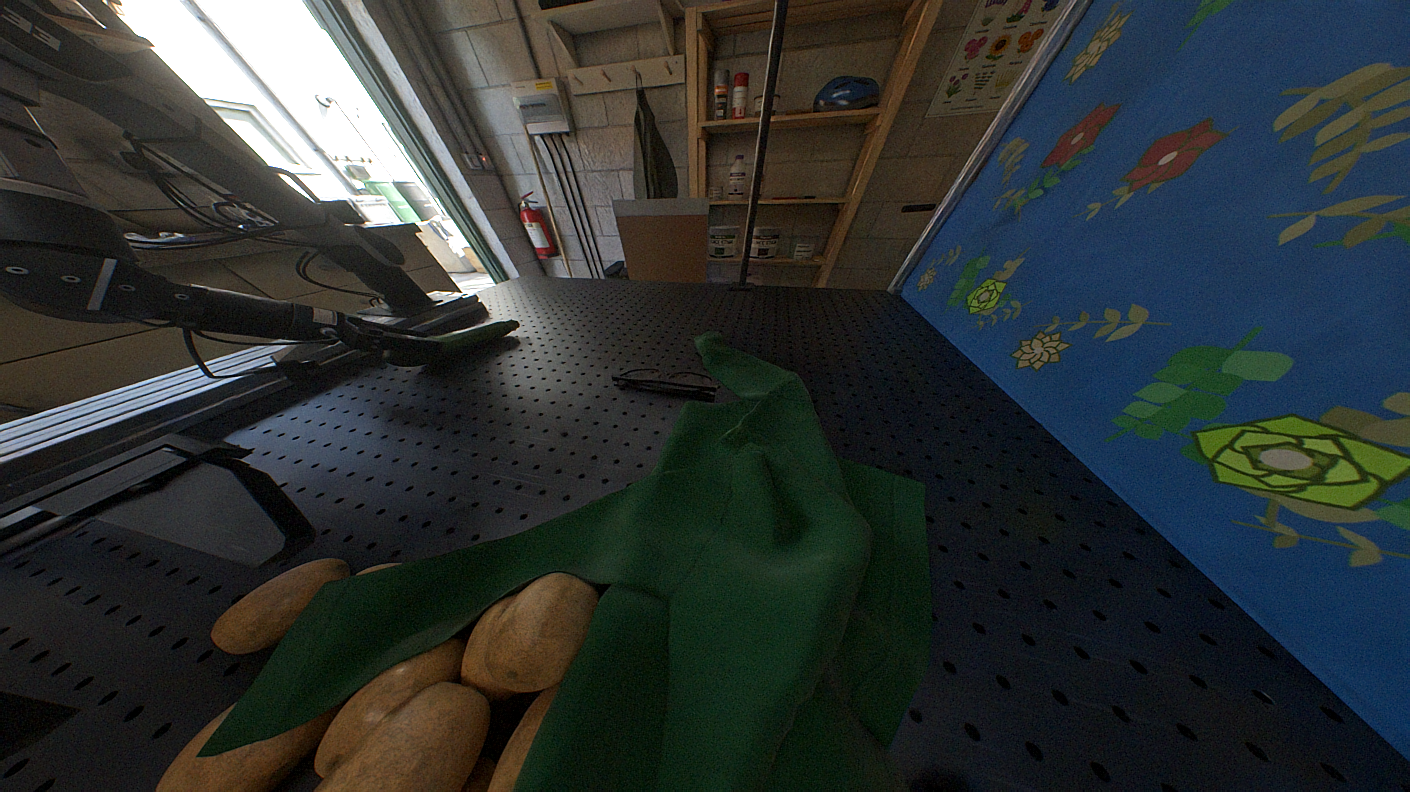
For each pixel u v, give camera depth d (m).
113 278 0.211
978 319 0.406
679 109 1.384
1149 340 0.228
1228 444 0.183
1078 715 0.136
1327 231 0.164
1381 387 0.143
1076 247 0.296
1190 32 0.241
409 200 4.567
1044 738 0.130
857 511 0.201
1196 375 0.201
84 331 0.552
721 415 0.314
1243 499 0.174
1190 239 0.217
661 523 0.207
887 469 0.254
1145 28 0.274
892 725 0.134
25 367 0.512
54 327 0.527
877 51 1.116
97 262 0.209
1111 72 0.296
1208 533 0.184
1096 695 0.141
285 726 0.119
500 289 0.760
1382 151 0.154
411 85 1.344
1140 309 0.237
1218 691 0.141
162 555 0.207
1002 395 0.338
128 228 0.819
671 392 0.358
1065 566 0.188
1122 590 0.176
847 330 0.497
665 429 0.303
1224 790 0.118
